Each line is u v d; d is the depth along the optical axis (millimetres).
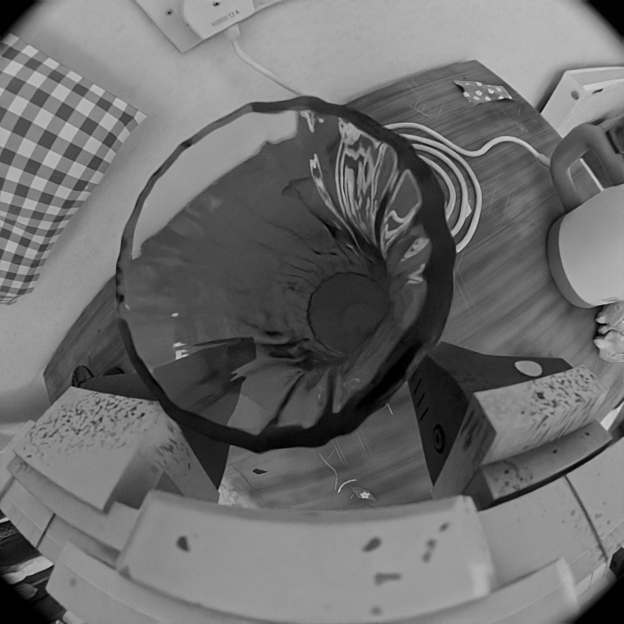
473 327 210
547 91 341
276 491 238
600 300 140
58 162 105
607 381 158
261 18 129
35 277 167
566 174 156
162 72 138
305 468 233
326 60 201
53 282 255
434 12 149
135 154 200
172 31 103
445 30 178
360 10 144
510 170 209
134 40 95
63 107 81
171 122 193
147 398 53
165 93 160
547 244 192
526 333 196
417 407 77
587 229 127
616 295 116
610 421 656
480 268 213
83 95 88
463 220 215
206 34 110
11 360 287
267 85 207
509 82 300
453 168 220
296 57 186
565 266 166
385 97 249
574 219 147
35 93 56
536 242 198
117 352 308
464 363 60
